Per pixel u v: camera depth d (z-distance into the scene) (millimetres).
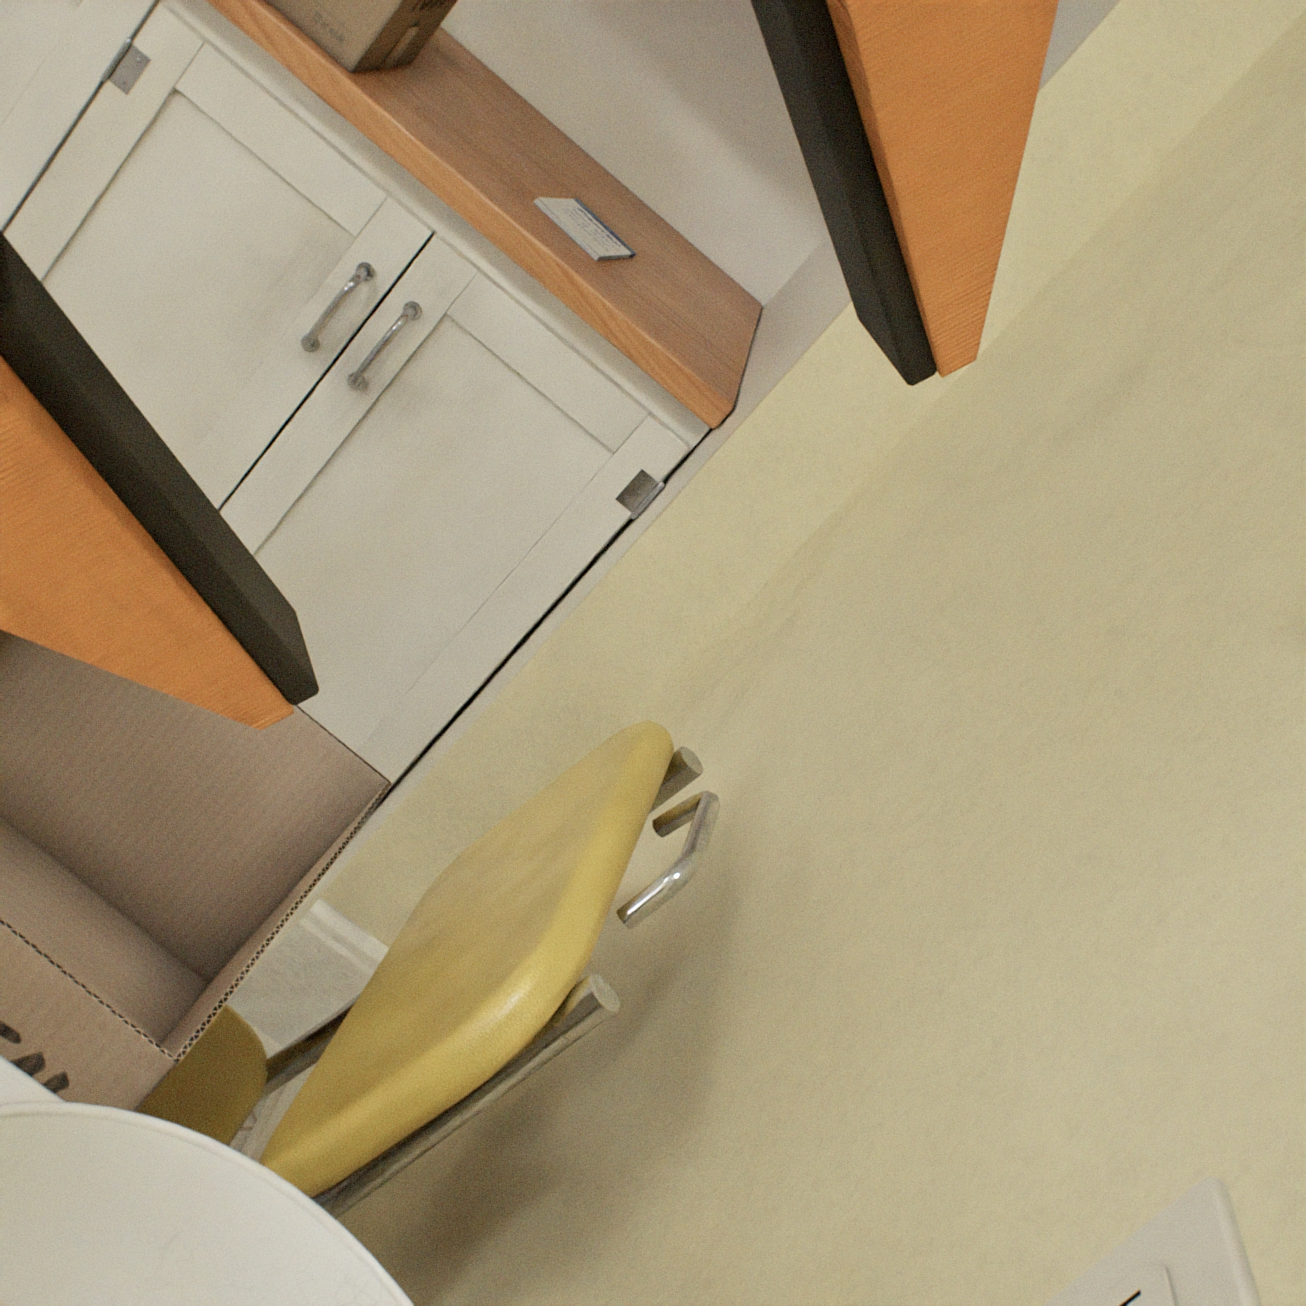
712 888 1210
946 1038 771
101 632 99
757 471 1728
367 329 1854
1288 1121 545
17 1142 540
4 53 1796
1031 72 94
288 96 1795
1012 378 1495
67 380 91
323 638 1996
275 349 1872
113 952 1255
